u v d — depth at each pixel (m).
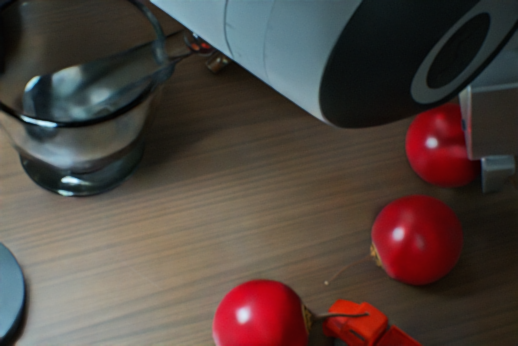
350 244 0.650
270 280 0.582
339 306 0.600
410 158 0.660
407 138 0.661
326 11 0.352
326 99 0.371
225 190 0.668
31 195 0.658
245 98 0.712
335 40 0.353
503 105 0.523
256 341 0.560
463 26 0.367
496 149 0.565
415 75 0.367
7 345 0.599
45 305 0.614
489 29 0.385
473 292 0.635
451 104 0.657
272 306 0.564
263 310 0.562
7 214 0.649
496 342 0.617
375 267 0.641
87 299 0.618
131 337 0.606
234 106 0.707
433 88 0.385
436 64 0.373
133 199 0.660
